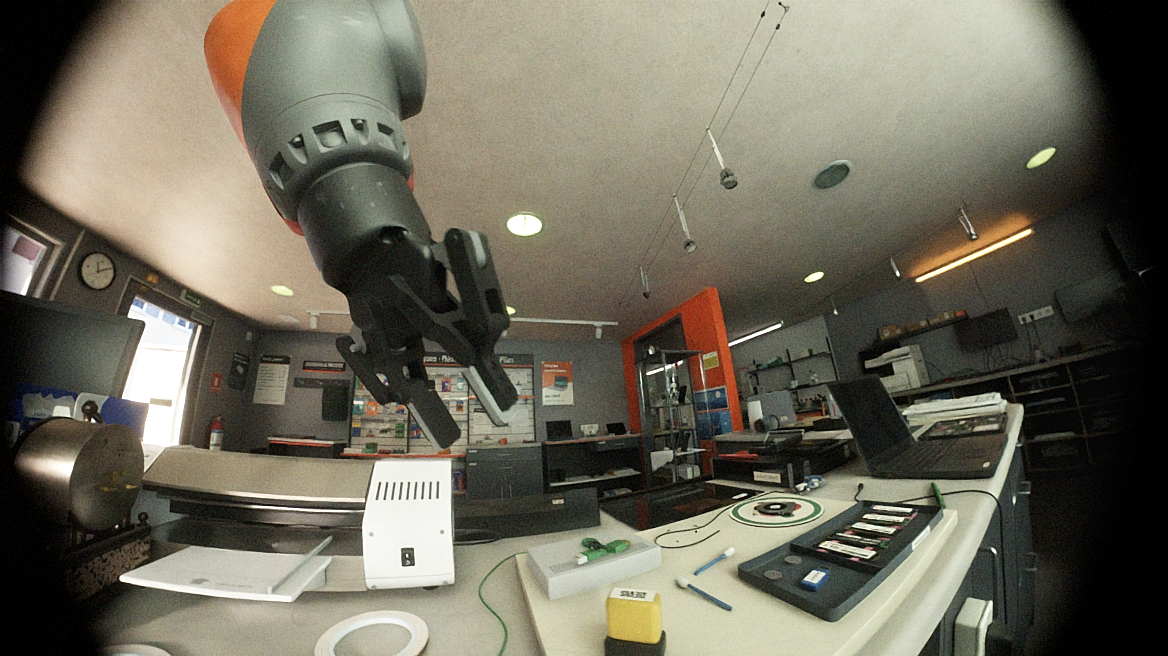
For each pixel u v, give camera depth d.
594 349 4.126
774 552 0.289
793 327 4.169
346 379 3.011
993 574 0.226
